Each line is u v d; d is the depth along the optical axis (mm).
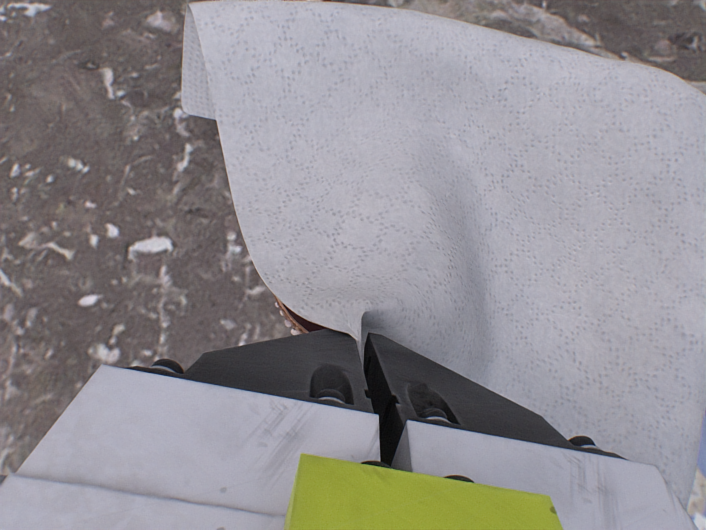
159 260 227
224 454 63
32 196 241
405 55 199
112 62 259
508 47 201
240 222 176
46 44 265
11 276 230
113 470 58
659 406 180
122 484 56
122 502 53
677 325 185
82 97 255
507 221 207
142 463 59
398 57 199
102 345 218
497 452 75
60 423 62
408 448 72
